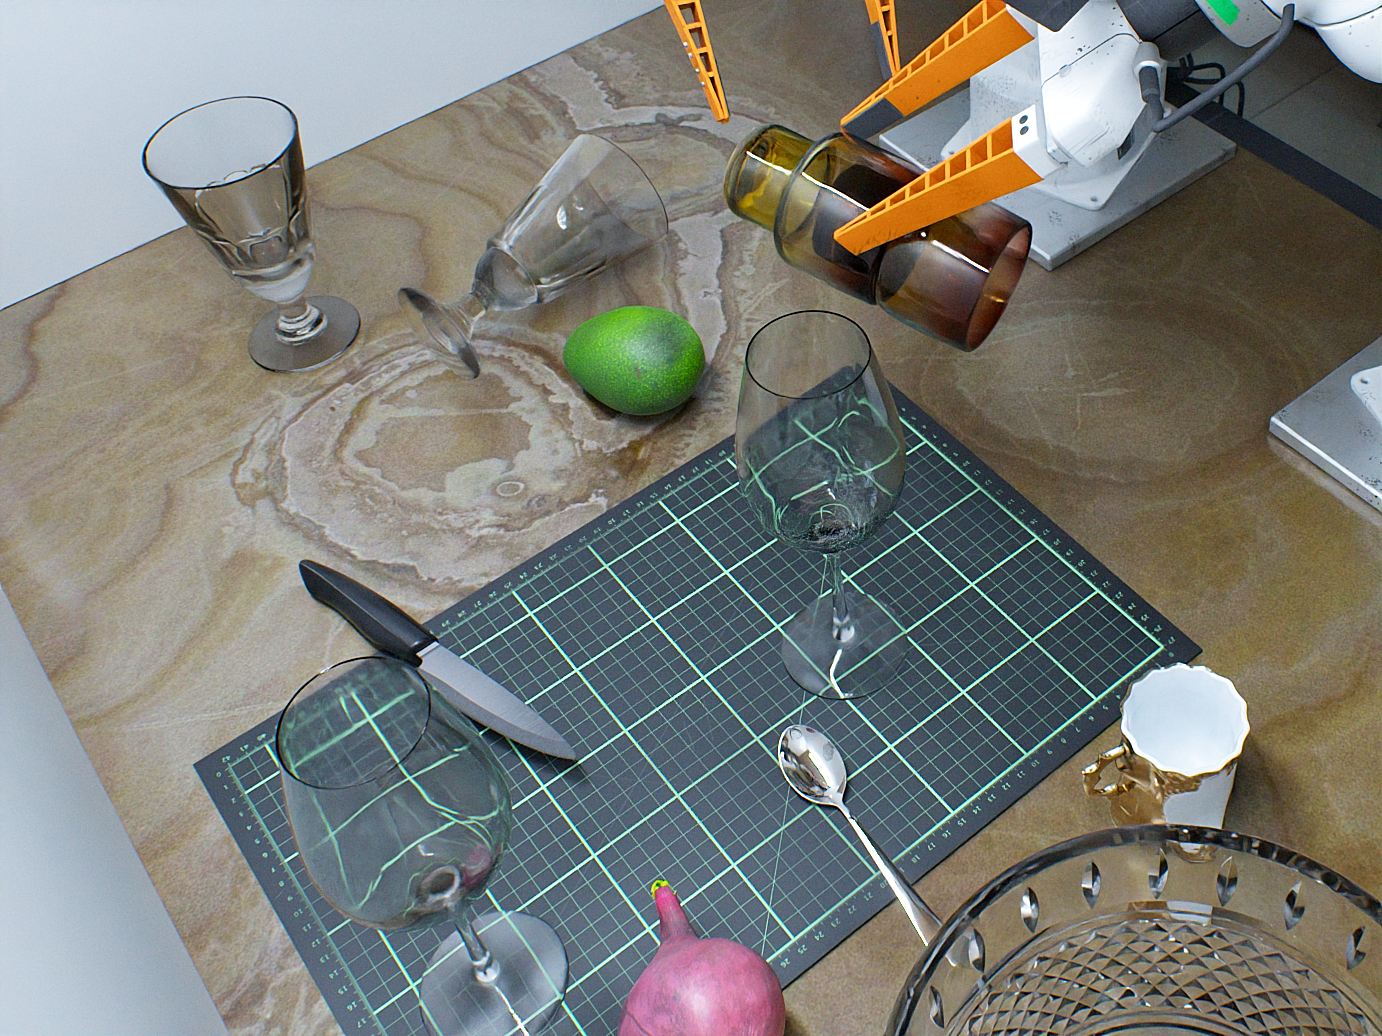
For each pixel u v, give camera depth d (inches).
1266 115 102.91
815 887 30.59
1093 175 44.13
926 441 38.57
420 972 29.75
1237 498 37.01
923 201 27.02
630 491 38.01
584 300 42.86
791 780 31.87
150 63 42.71
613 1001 29.19
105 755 33.50
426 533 37.38
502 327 42.26
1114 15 25.40
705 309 42.39
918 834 31.27
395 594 36.15
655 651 34.61
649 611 35.37
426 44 47.90
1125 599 35.01
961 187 26.57
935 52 29.31
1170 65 107.30
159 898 31.02
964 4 52.20
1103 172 44.22
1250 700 33.18
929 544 36.34
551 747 32.18
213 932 30.60
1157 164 45.02
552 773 32.60
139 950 24.82
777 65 50.23
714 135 47.80
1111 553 36.05
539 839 31.57
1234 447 38.12
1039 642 34.32
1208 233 43.63
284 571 36.77
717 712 33.45
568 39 51.19
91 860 25.52
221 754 33.28
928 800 31.78
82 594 36.56
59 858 22.74
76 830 25.87
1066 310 41.73
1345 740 32.42
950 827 31.34
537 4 49.71
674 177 46.45
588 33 51.58
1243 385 39.54
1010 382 39.98
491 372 41.08
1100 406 39.26
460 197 46.25
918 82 29.30
